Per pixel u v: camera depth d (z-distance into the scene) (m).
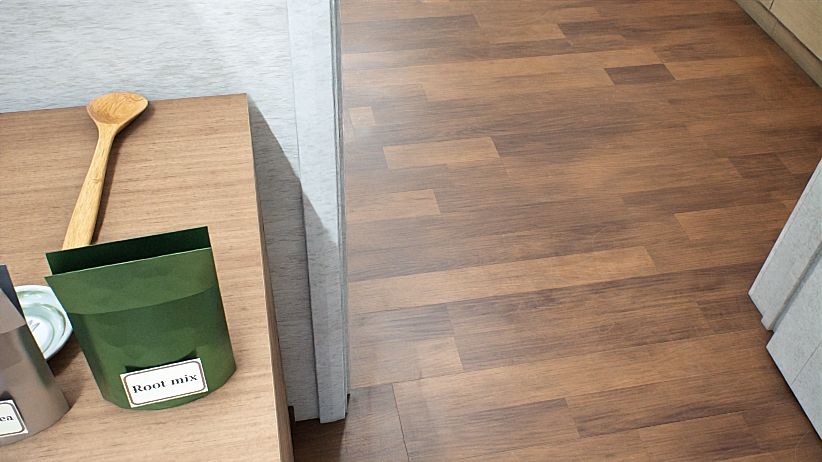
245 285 0.733
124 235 0.772
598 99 2.363
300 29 0.908
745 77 2.487
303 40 0.920
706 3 2.826
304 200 1.101
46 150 0.858
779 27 2.626
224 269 0.746
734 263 1.894
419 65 2.451
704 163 2.166
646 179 2.105
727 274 1.867
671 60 2.540
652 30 2.671
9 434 0.594
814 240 1.559
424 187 2.041
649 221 1.987
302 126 1.008
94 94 0.929
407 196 2.013
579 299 1.790
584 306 1.775
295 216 1.139
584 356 1.675
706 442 1.539
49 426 0.618
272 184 1.086
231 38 0.914
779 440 1.550
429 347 1.673
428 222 1.948
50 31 0.862
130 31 0.882
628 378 1.640
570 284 1.821
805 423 1.581
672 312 1.774
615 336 1.718
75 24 0.862
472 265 1.850
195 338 0.599
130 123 0.899
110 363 0.592
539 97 2.356
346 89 2.340
